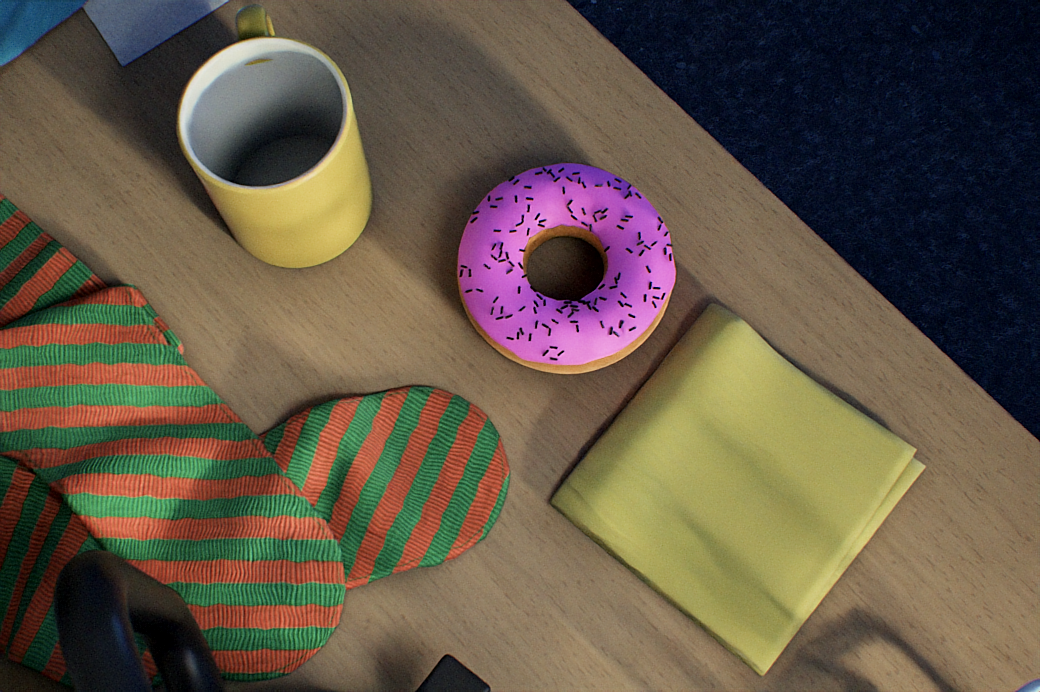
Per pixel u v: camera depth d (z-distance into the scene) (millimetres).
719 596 698
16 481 732
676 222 766
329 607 705
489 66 800
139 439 726
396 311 757
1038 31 1808
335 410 726
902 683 687
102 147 794
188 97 694
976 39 1808
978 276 1709
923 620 696
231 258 770
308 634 702
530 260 763
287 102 752
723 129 1783
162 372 739
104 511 711
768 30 1823
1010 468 718
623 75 795
